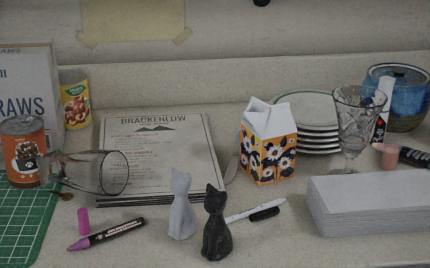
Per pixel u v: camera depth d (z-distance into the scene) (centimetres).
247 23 129.4
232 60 128.9
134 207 98.7
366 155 113.0
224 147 115.9
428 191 93.4
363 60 131.5
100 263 86.6
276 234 92.3
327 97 120.9
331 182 95.8
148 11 125.6
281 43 132.4
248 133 103.2
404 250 88.8
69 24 125.5
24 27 124.9
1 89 105.0
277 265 86.0
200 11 127.0
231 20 128.7
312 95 121.8
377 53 132.1
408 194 92.7
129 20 126.2
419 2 131.0
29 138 98.5
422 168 108.9
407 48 136.1
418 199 91.6
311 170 108.5
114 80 127.9
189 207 90.0
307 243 90.3
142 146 112.4
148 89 129.7
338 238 91.3
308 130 111.2
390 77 110.3
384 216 90.5
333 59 130.6
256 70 130.1
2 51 103.5
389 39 134.6
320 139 109.8
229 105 132.3
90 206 99.0
